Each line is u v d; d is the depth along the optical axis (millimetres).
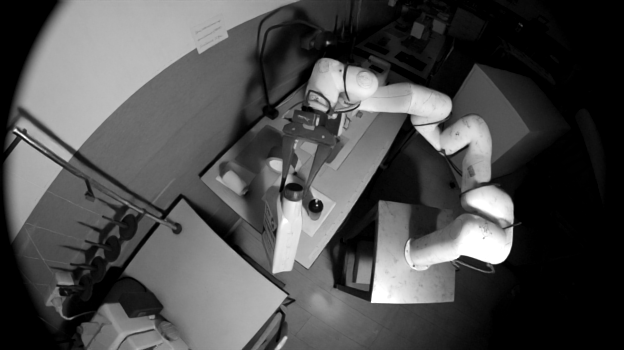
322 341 1080
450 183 1569
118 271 604
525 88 961
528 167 1711
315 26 488
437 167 1687
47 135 237
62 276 344
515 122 824
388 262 600
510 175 1654
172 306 544
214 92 659
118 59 317
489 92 970
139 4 276
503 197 358
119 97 373
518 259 1229
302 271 1308
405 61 1201
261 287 599
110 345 288
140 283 562
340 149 843
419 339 1041
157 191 658
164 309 535
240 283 602
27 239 235
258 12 577
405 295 546
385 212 679
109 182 454
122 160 469
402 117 939
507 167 1272
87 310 476
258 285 602
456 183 1476
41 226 271
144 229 671
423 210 679
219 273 614
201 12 422
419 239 576
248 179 778
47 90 201
